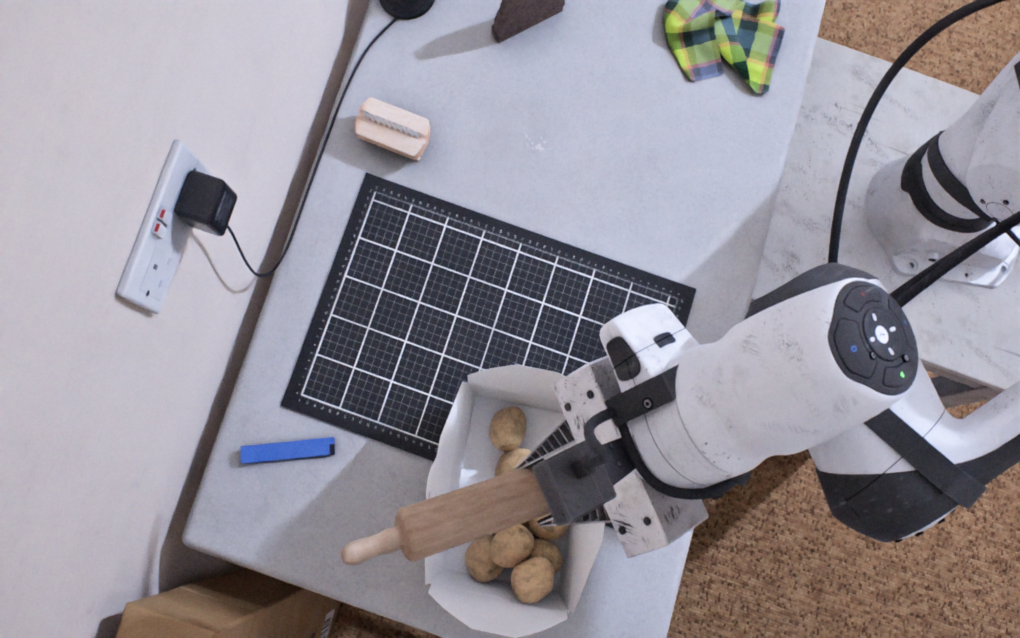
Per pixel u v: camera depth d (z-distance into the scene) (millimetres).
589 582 1045
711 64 1158
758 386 537
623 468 619
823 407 517
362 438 1074
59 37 604
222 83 879
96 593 926
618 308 1101
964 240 1130
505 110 1149
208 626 942
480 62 1161
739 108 1151
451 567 1046
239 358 1160
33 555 771
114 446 873
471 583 1010
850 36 1959
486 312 1099
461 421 1018
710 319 1102
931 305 1204
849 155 653
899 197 1151
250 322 1161
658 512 639
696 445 580
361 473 1066
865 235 1221
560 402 682
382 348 1090
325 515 1057
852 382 505
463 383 997
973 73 1946
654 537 640
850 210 1227
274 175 1093
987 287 1206
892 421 576
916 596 1747
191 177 834
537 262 1111
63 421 761
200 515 1057
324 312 1098
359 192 1126
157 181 806
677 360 609
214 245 974
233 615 1027
